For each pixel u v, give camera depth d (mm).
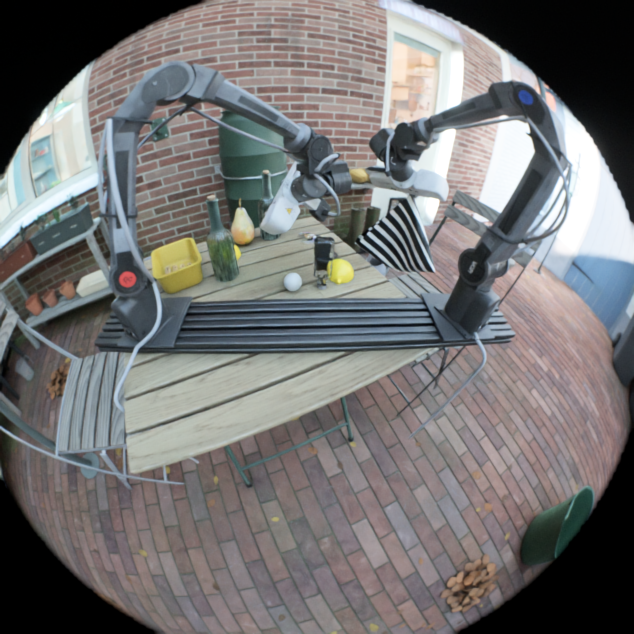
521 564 437
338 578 595
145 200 1294
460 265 360
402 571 591
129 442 299
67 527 519
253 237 663
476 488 782
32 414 877
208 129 1157
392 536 697
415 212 608
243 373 394
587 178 1065
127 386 364
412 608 458
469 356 1263
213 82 206
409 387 1145
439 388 1139
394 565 613
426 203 2414
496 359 1243
